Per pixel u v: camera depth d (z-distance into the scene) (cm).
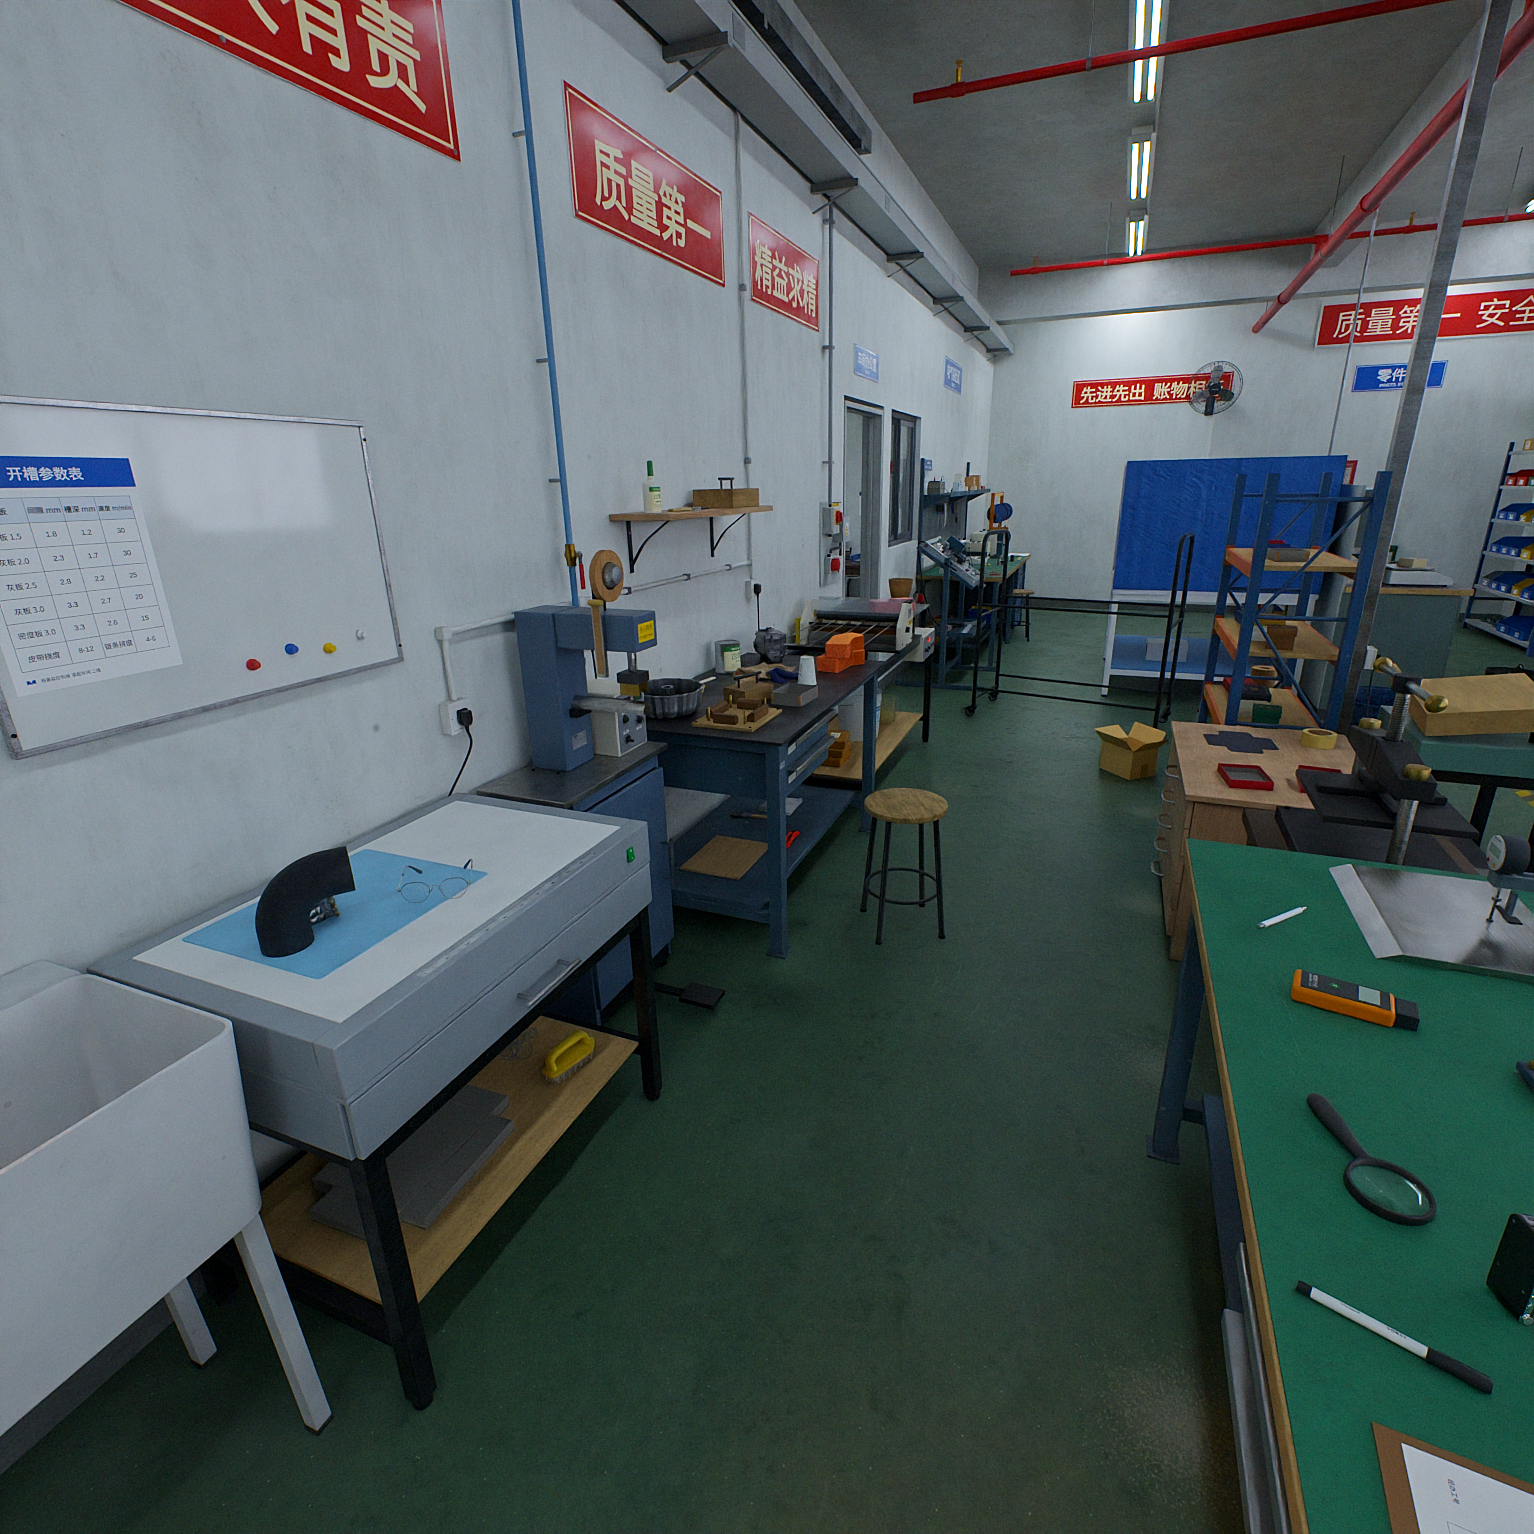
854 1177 195.4
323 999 130.6
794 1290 168.3
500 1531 130.4
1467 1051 113.8
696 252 309.4
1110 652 605.6
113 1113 103.6
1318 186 615.3
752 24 295.0
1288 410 892.0
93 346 134.6
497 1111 189.7
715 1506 133.0
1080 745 506.8
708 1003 249.9
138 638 144.2
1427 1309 78.9
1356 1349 75.5
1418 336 298.5
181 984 135.4
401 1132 135.4
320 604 176.9
